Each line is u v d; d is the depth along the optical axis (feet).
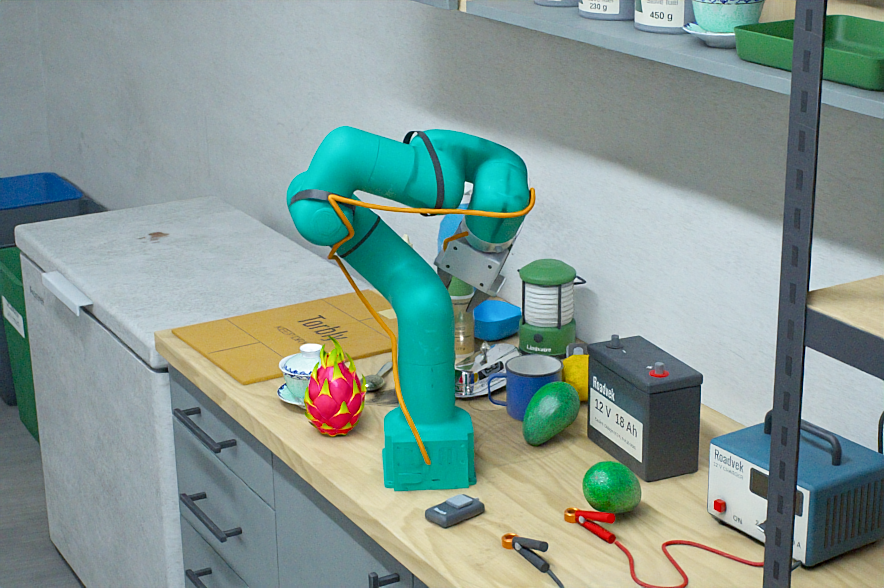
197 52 13.729
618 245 8.728
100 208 16.558
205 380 8.776
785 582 5.410
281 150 12.523
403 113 10.639
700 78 7.861
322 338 9.203
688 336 8.319
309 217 6.979
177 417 9.095
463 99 9.915
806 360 7.543
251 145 13.040
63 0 16.849
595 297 9.016
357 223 7.471
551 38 8.944
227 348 9.071
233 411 8.473
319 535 7.920
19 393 15.375
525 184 7.211
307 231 7.003
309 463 7.678
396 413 7.595
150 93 14.969
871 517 6.701
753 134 7.590
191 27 13.748
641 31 7.134
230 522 9.051
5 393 15.966
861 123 6.954
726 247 7.916
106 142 16.415
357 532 7.502
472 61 9.739
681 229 8.210
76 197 16.977
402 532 6.979
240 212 12.410
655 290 8.502
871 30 6.558
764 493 6.691
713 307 8.092
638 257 8.585
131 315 10.189
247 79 12.869
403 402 7.276
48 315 11.768
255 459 8.520
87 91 16.676
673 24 7.038
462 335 8.910
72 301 10.664
